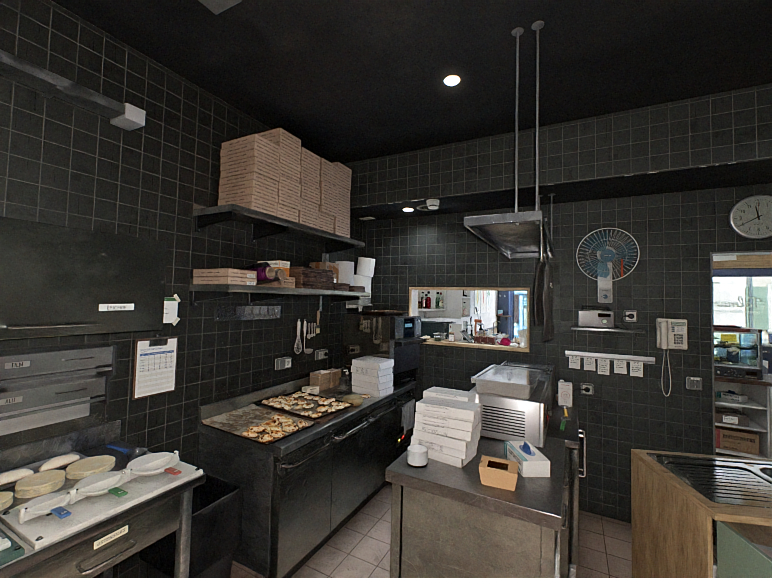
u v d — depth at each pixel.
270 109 2.460
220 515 1.826
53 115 1.594
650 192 2.683
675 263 2.646
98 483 1.295
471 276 3.351
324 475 2.226
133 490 1.313
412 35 1.742
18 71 1.409
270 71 2.046
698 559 1.440
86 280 1.406
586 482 2.838
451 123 2.593
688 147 2.201
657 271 2.694
